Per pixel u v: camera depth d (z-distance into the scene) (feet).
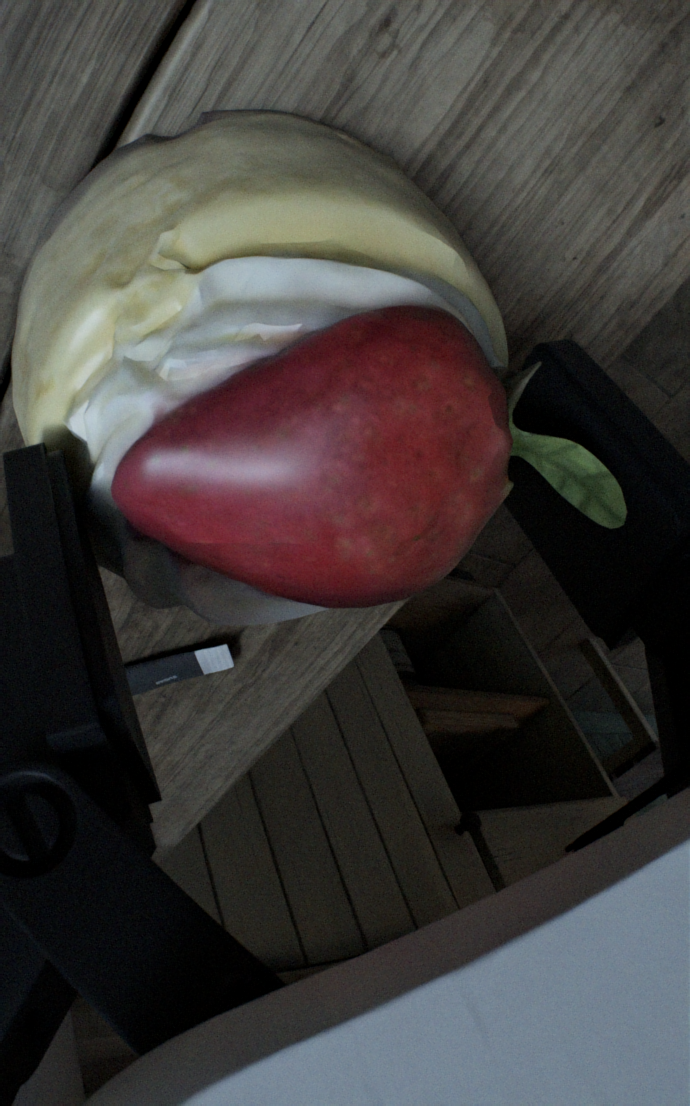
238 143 0.267
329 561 0.245
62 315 0.257
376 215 0.259
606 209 0.420
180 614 0.573
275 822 2.476
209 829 2.289
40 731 0.211
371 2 0.289
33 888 0.165
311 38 0.295
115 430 0.245
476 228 0.404
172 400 0.231
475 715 4.269
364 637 0.686
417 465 0.229
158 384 0.231
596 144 0.382
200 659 0.596
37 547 0.224
